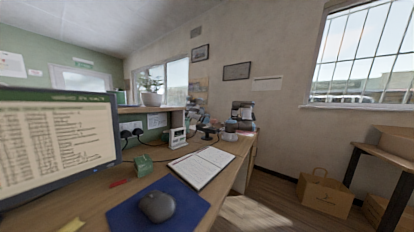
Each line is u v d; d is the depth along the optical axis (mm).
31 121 213
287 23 997
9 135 196
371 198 756
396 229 589
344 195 741
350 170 839
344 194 740
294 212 798
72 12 1539
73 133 261
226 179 388
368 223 739
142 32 1941
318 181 905
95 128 293
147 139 701
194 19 1588
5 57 1856
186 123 918
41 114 221
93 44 2430
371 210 738
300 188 910
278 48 1056
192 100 961
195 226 237
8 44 1864
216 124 1355
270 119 1166
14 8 1502
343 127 872
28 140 213
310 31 917
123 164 457
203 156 530
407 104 735
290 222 729
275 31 1055
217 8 1366
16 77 1961
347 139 867
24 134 208
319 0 869
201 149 607
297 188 960
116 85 3210
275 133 1154
